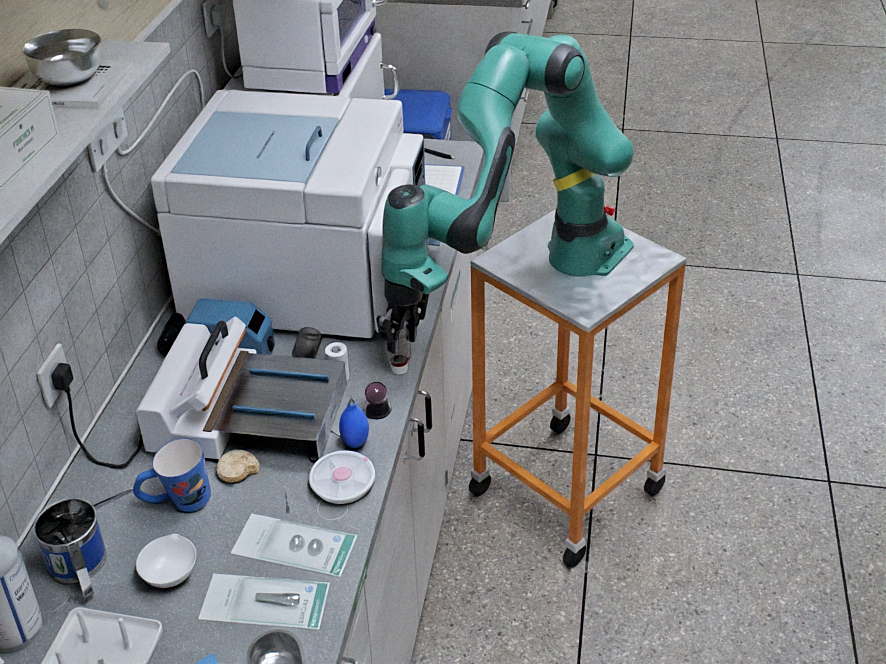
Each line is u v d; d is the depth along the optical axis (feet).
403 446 7.645
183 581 6.117
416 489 8.309
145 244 7.795
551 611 9.303
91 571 6.153
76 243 6.805
